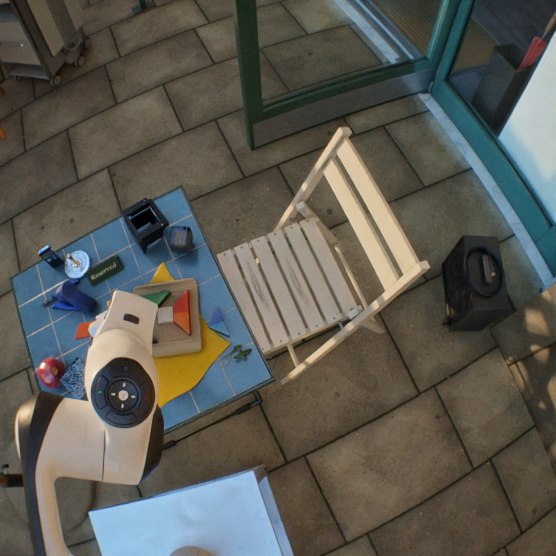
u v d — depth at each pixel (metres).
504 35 2.528
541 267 1.952
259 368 1.110
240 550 1.017
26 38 1.968
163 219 1.165
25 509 1.562
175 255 1.211
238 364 1.114
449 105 2.185
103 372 0.438
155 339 1.100
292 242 1.497
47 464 0.436
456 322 1.713
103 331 0.561
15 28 1.898
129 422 0.441
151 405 0.454
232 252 1.502
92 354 0.484
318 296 1.435
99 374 0.436
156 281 1.186
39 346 1.131
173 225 1.241
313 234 1.505
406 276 1.118
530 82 1.610
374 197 1.174
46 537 0.390
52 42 2.055
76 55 2.344
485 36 2.504
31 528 0.391
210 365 1.111
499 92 1.962
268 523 1.041
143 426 0.457
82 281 1.192
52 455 0.441
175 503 1.058
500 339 1.792
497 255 1.652
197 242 1.223
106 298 1.174
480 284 1.613
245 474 1.085
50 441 0.443
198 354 1.122
